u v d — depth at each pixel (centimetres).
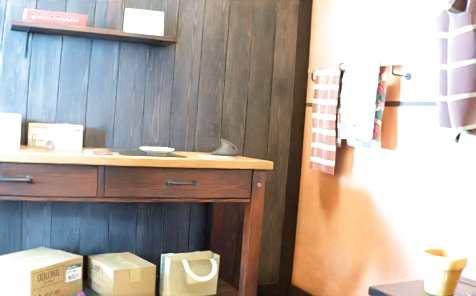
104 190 185.8
